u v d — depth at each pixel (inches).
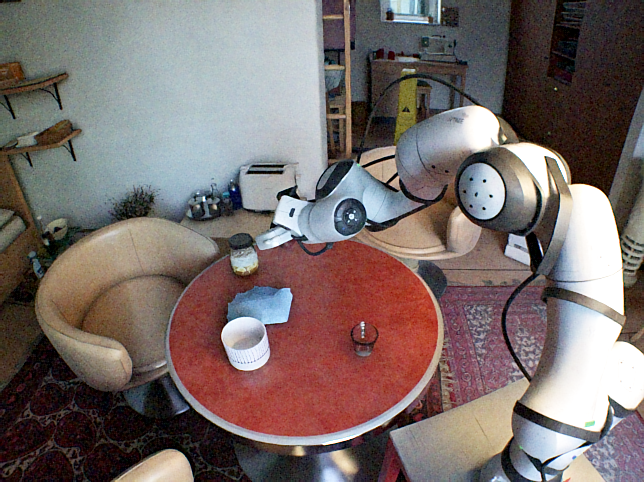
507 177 15.95
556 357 16.47
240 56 63.83
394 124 170.15
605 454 45.63
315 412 30.37
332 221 28.19
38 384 59.35
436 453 28.16
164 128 72.99
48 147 67.04
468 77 171.06
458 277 83.87
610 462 44.62
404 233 68.75
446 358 65.31
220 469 49.52
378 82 159.06
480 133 19.34
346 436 28.55
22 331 71.06
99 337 38.23
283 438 28.34
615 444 46.62
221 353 35.78
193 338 37.34
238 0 57.66
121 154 77.03
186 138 74.03
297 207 32.71
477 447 28.09
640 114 68.28
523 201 15.91
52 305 43.28
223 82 66.89
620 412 15.29
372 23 161.47
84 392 59.15
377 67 155.19
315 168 75.76
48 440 50.26
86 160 78.42
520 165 16.13
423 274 81.34
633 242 71.20
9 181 80.06
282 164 73.52
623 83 78.57
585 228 15.01
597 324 15.04
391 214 30.92
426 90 162.02
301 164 75.52
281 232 34.31
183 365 34.47
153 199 83.23
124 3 57.65
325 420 29.70
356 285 43.30
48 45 62.32
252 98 68.43
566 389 15.40
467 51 163.54
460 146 20.04
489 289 79.63
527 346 65.70
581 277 15.26
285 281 44.29
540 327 69.31
